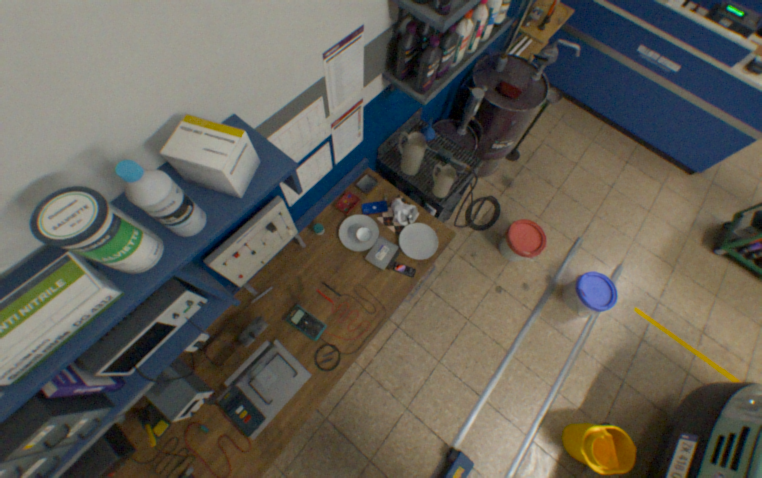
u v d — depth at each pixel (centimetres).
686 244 300.7
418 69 134.7
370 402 228.8
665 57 276.2
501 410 234.0
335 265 172.0
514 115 232.7
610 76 312.8
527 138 333.2
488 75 241.2
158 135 80.1
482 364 244.9
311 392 148.2
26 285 65.7
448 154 202.0
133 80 68.0
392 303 166.8
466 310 259.6
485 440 225.8
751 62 246.4
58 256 74.5
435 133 220.5
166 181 64.9
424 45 139.7
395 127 199.6
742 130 277.6
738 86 259.8
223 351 151.6
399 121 198.7
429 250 178.7
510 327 257.4
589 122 349.0
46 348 64.9
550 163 323.3
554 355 252.0
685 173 333.2
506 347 251.2
